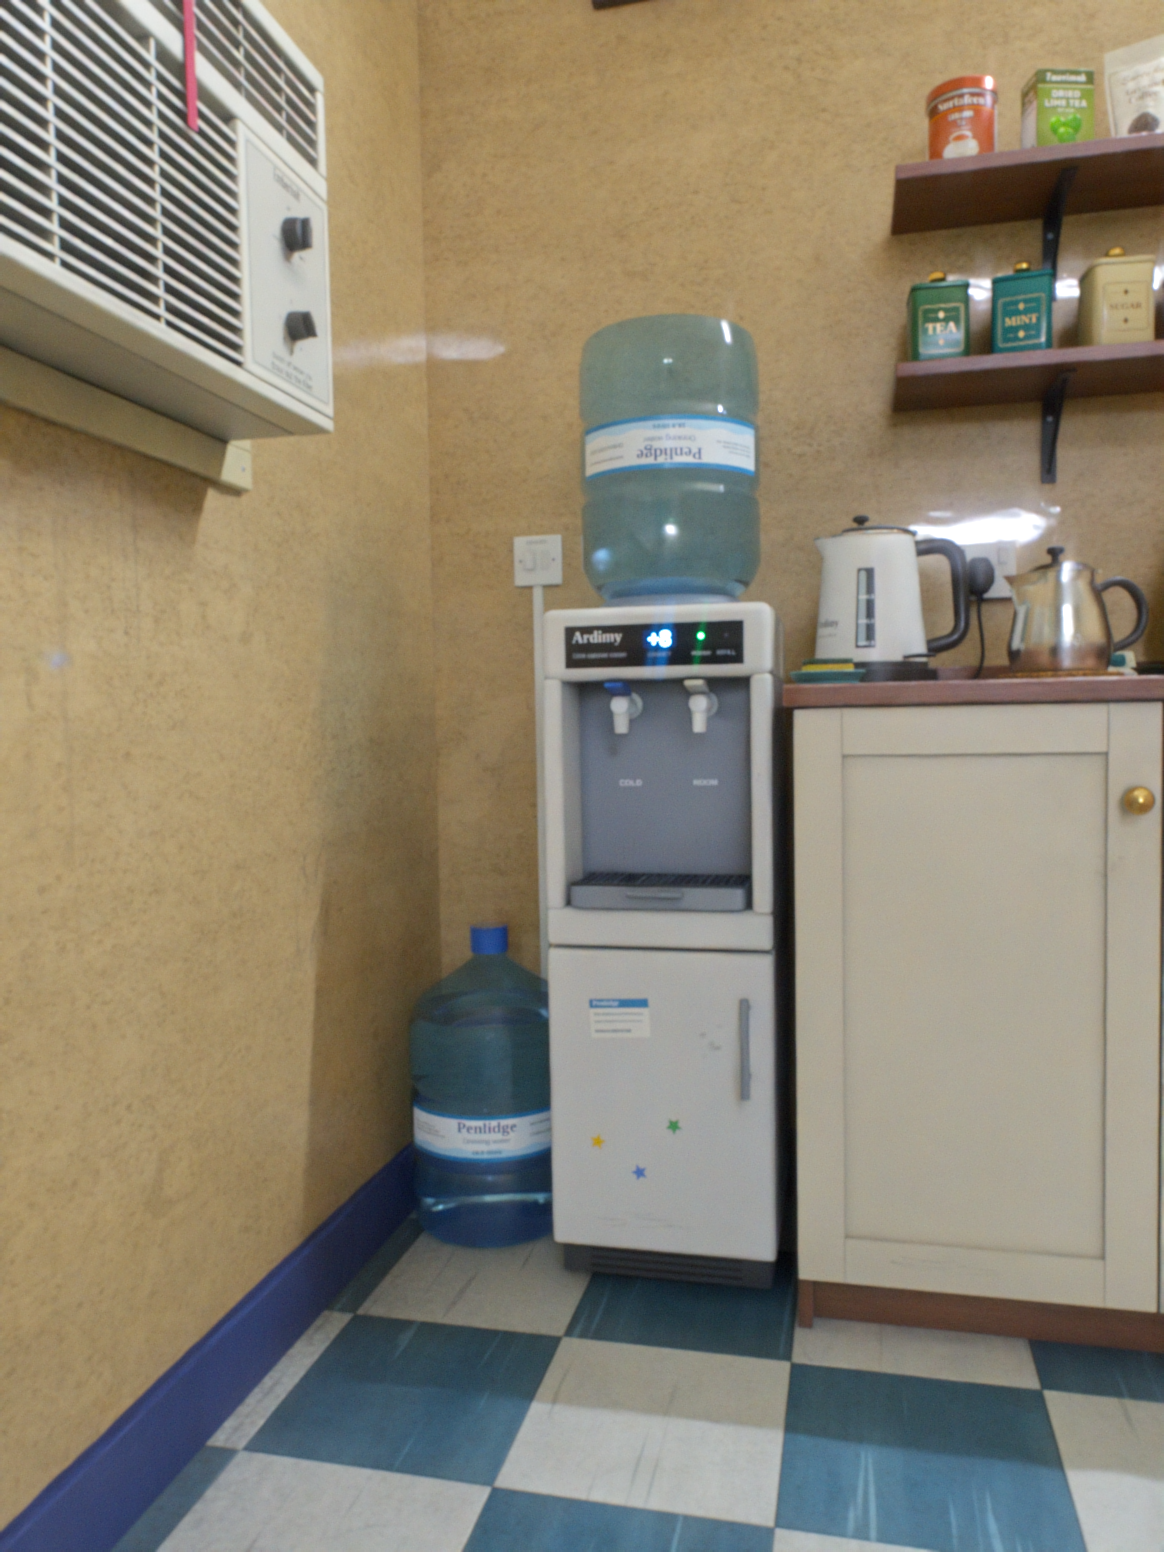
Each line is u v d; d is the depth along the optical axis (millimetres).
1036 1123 1413
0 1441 995
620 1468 1232
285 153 1202
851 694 1413
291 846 1514
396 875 1859
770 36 1836
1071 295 1756
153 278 991
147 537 1209
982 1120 1428
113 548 1153
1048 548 1456
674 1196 1579
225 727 1356
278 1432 1305
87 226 893
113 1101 1148
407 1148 1893
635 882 1605
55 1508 1045
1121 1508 1156
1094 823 1377
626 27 1888
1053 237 1751
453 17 1954
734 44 1850
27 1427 1027
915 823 1426
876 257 1818
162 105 991
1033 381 1663
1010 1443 1262
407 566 1912
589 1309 1565
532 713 1993
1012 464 1789
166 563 1242
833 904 1447
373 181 1784
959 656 1824
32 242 842
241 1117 1387
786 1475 1215
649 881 1593
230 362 1125
